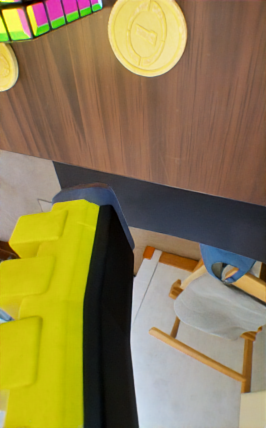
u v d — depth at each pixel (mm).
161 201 472
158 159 212
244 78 154
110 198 58
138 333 1413
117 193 491
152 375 1277
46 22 119
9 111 236
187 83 168
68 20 132
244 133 175
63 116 218
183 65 162
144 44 159
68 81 196
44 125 232
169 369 1291
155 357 1331
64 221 54
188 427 1126
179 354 1336
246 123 171
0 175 1854
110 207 57
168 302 1520
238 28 139
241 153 185
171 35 150
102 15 159
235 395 1199
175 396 1211
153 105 185
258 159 183
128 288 60
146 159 216
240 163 190
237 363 1293
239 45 144
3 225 2306
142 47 160
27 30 114
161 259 1697
